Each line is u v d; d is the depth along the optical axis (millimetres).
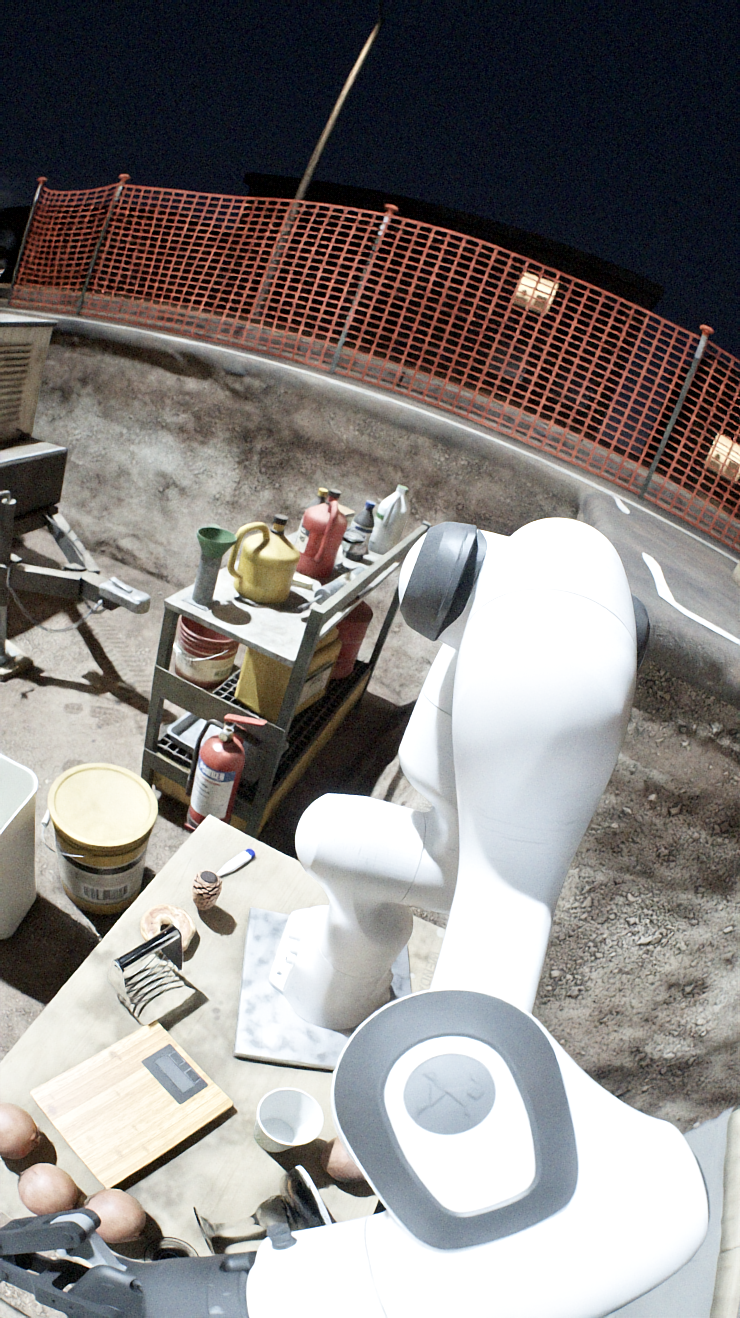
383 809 663
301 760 2207
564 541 366
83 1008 695
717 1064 1405
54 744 2129
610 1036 1441
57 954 1459
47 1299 128
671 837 1386
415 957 978
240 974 844
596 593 335
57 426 3568
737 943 1423
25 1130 470
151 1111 593
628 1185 152
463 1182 153
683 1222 135
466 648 347
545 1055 191
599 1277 125
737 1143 926
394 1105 176
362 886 639
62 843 1472
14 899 1383
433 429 3077
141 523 3525
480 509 3181
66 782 1556
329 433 3243
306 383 3152
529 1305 121
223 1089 674
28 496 2473
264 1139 581
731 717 1268
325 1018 787
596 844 1446
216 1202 528
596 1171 159
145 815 1575
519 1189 149
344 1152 589
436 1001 214
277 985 823
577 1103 182
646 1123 179
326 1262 149
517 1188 149
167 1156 561
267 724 1719
